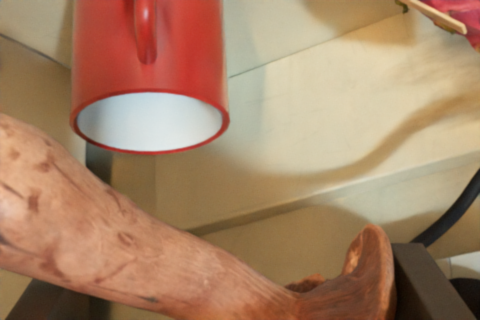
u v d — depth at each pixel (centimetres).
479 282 43.9
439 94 55.2
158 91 45.4
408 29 57.7
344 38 60.5
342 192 58.5
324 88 60.4
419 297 10.9
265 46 61.9
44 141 10.9
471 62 54.5
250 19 58.6
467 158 53.9
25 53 65.3
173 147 52.3
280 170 60.8
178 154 66.7
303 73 61.8
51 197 10.6
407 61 57.1
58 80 67.3
